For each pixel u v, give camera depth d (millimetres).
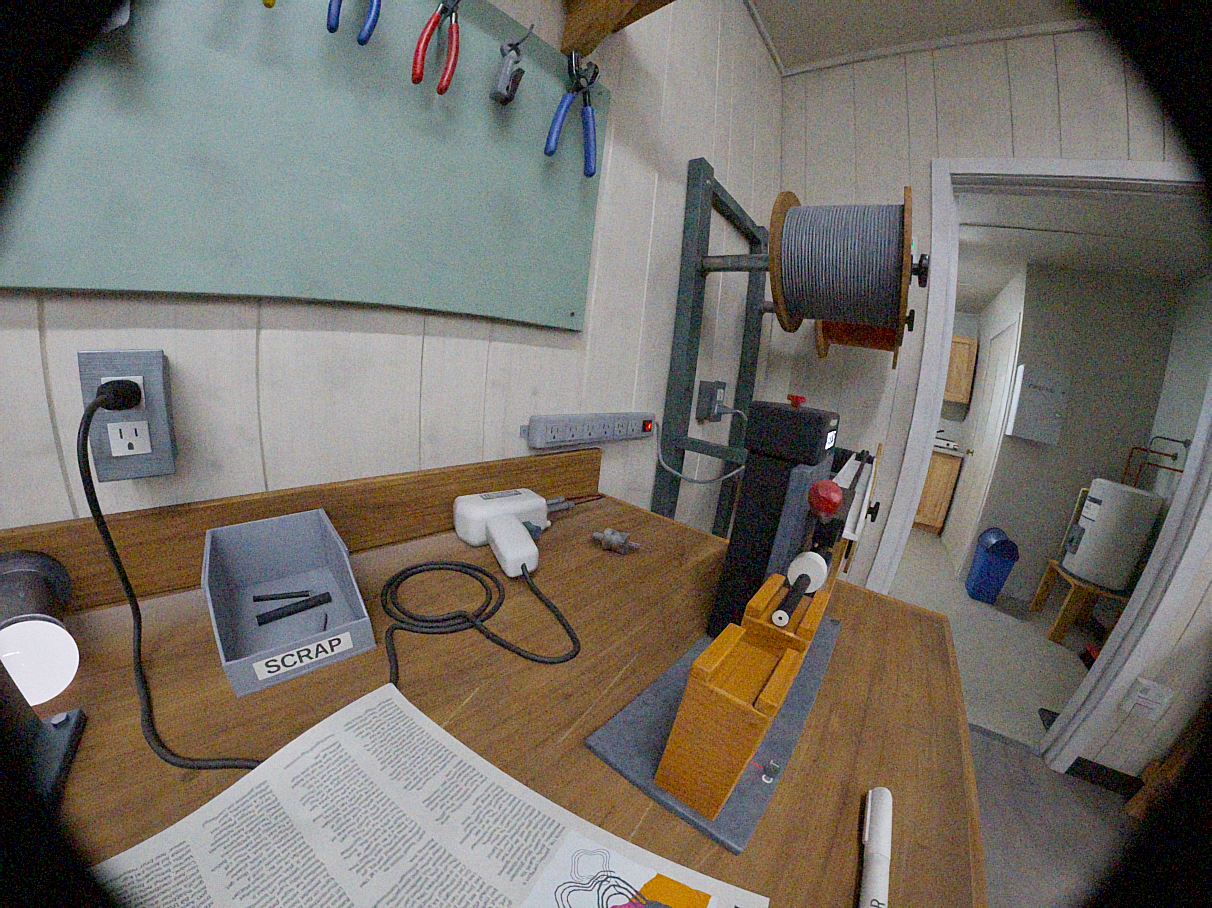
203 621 223
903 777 168
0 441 124
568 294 572
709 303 957
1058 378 1494
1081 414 1476
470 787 167
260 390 305
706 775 152
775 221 546
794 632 187
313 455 364
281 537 308
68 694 112
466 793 163
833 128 1029
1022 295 1670
